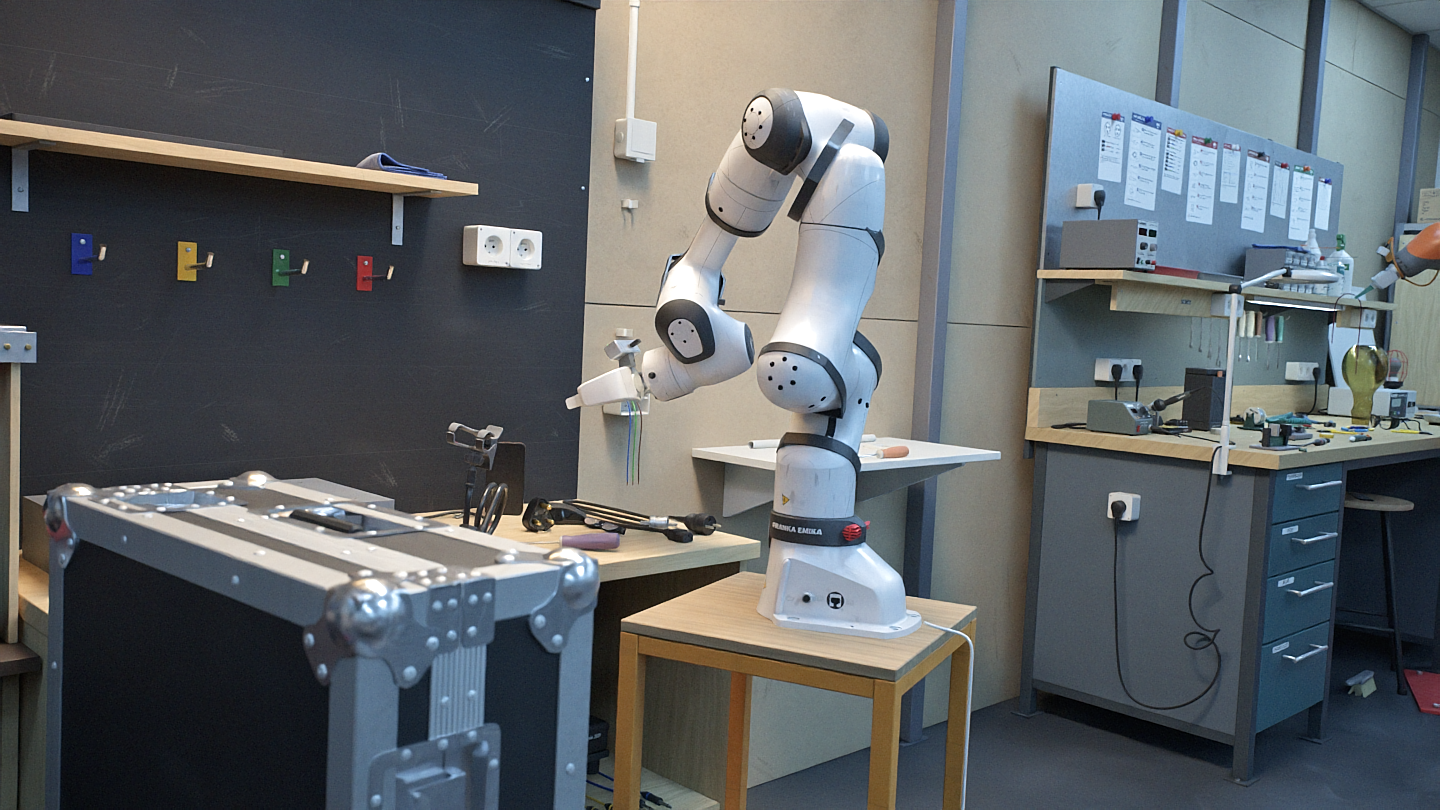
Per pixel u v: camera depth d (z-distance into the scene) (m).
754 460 2.652
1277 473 3.231
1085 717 3.745
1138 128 3.966
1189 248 4.304
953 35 3.271
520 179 2.311
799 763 3.172
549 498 2.425
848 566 1.568
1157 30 4.187
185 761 0.932
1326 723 3.818
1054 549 3.659
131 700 0.996
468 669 0.829
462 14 2.194
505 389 2.328
